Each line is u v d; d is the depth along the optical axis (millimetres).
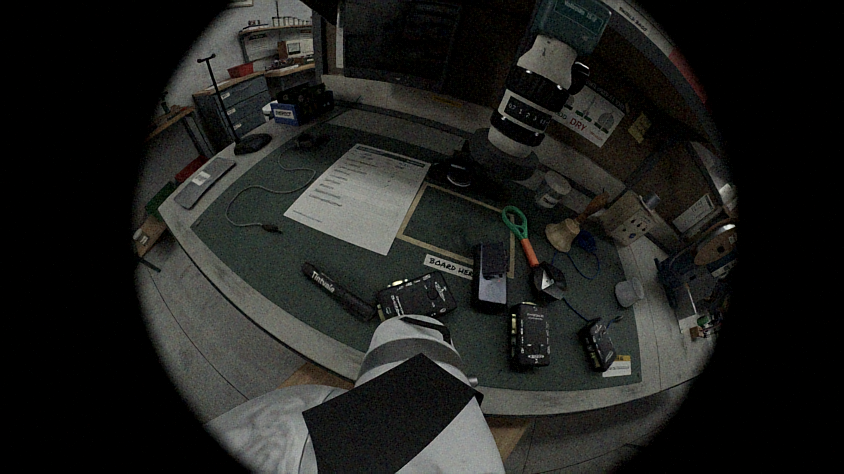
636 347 238
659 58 105
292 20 1057
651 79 176
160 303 440
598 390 185
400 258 273
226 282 175
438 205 356
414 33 288
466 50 419
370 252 267
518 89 133
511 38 352
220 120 815
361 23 275
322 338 184
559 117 488
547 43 96
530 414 166
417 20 262
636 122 364
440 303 219
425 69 357
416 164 422
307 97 441
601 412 710
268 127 428
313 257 239
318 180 328
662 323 294
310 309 198
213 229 206
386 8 243
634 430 535
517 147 176
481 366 201
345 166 368
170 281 562
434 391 63
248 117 1063
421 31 282
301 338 175
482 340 223
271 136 400
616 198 594
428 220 328
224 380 460
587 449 528
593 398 177
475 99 542
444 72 354
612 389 184
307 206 286
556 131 530
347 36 303
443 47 305
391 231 296
